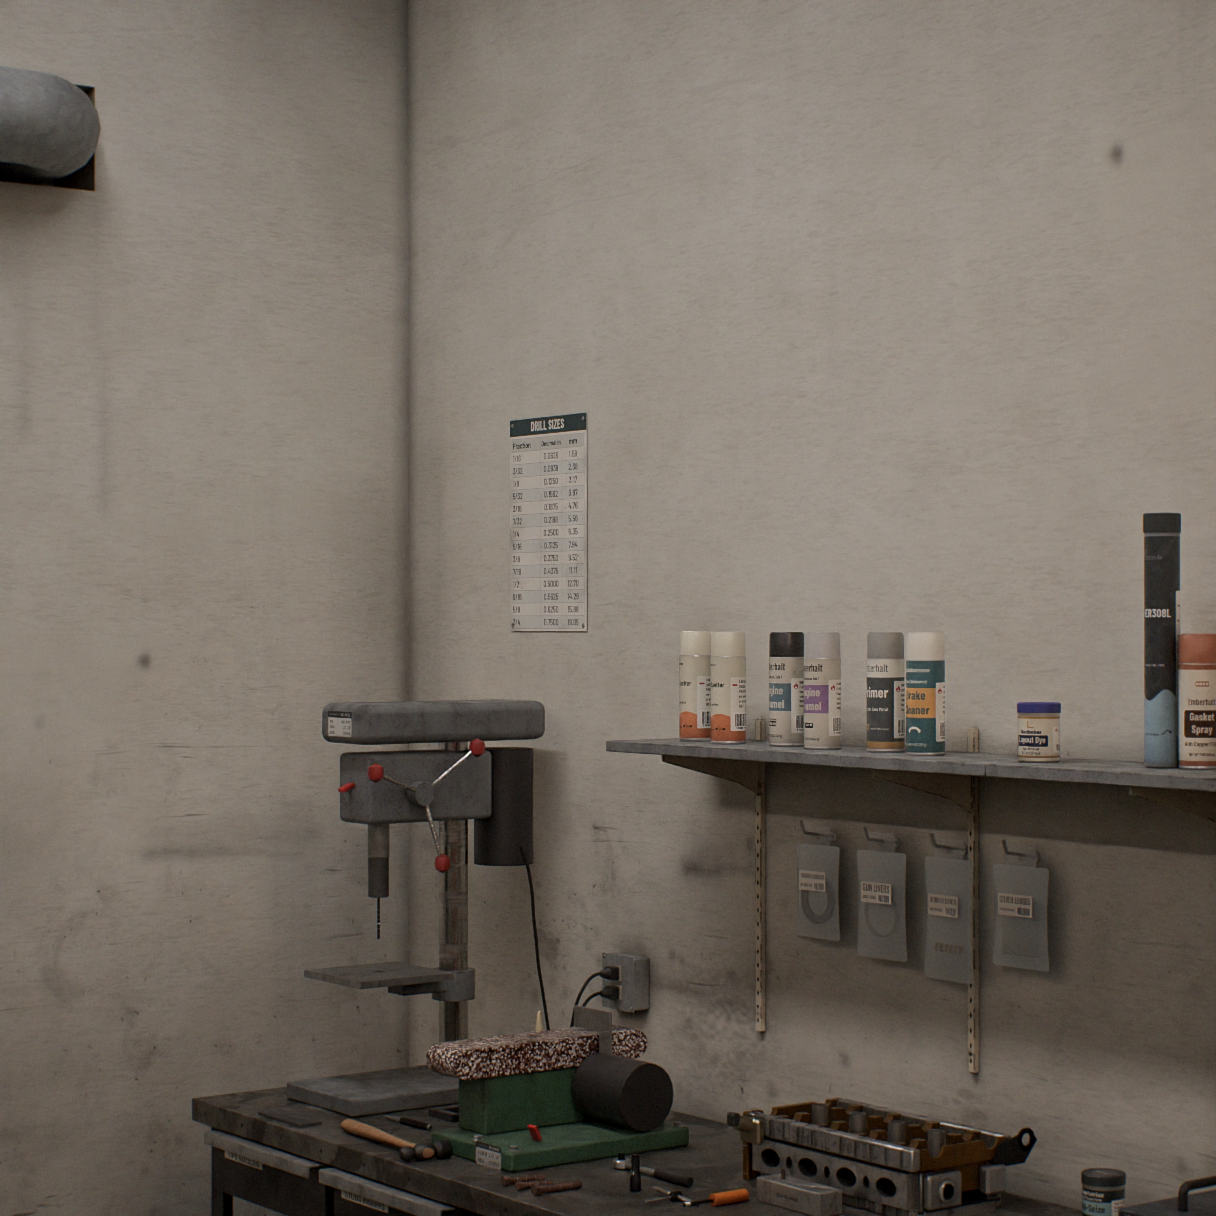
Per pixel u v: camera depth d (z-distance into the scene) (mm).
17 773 5375
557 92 5482
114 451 5509
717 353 5051
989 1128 4453
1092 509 4268
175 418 5595
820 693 4544
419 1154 4643
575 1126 4796
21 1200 5375
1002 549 4433
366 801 5174
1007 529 4423
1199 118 4090
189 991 5608
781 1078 4892
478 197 5720
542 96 5525
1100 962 4251
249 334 5703
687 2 5129
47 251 5421
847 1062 4744
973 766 4121
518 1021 5587
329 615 5820
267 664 5726
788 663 4667
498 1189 4425
